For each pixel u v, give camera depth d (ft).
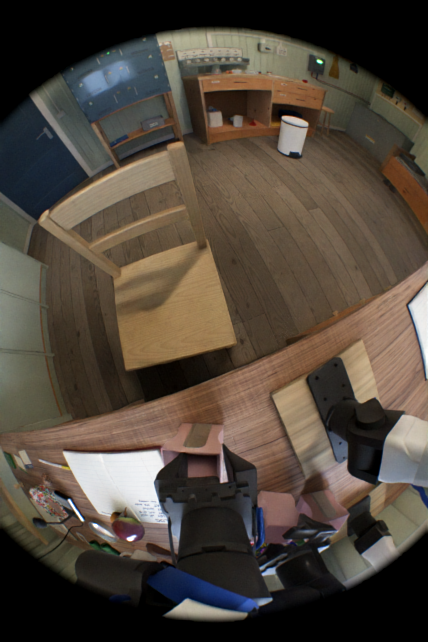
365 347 0.907
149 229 1.543
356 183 3.823
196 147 4.433
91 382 3.481
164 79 1.581
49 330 3.794
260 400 0.922
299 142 3.435
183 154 0.851
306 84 1.544
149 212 4.023
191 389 0.962
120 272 2.119
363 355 0.848
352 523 0.544
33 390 2.552
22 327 2.760
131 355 1.969
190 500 0.350
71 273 3.979
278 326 3.367
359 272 3.387
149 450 0.890
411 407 0.780
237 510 0.348
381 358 0.883
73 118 1.797
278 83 1.796
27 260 3.186
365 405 0.559
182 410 0.944
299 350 0.945
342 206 3.688
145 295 2.062
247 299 3.488
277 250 3.597
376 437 0.360
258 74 1.661
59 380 3.555
